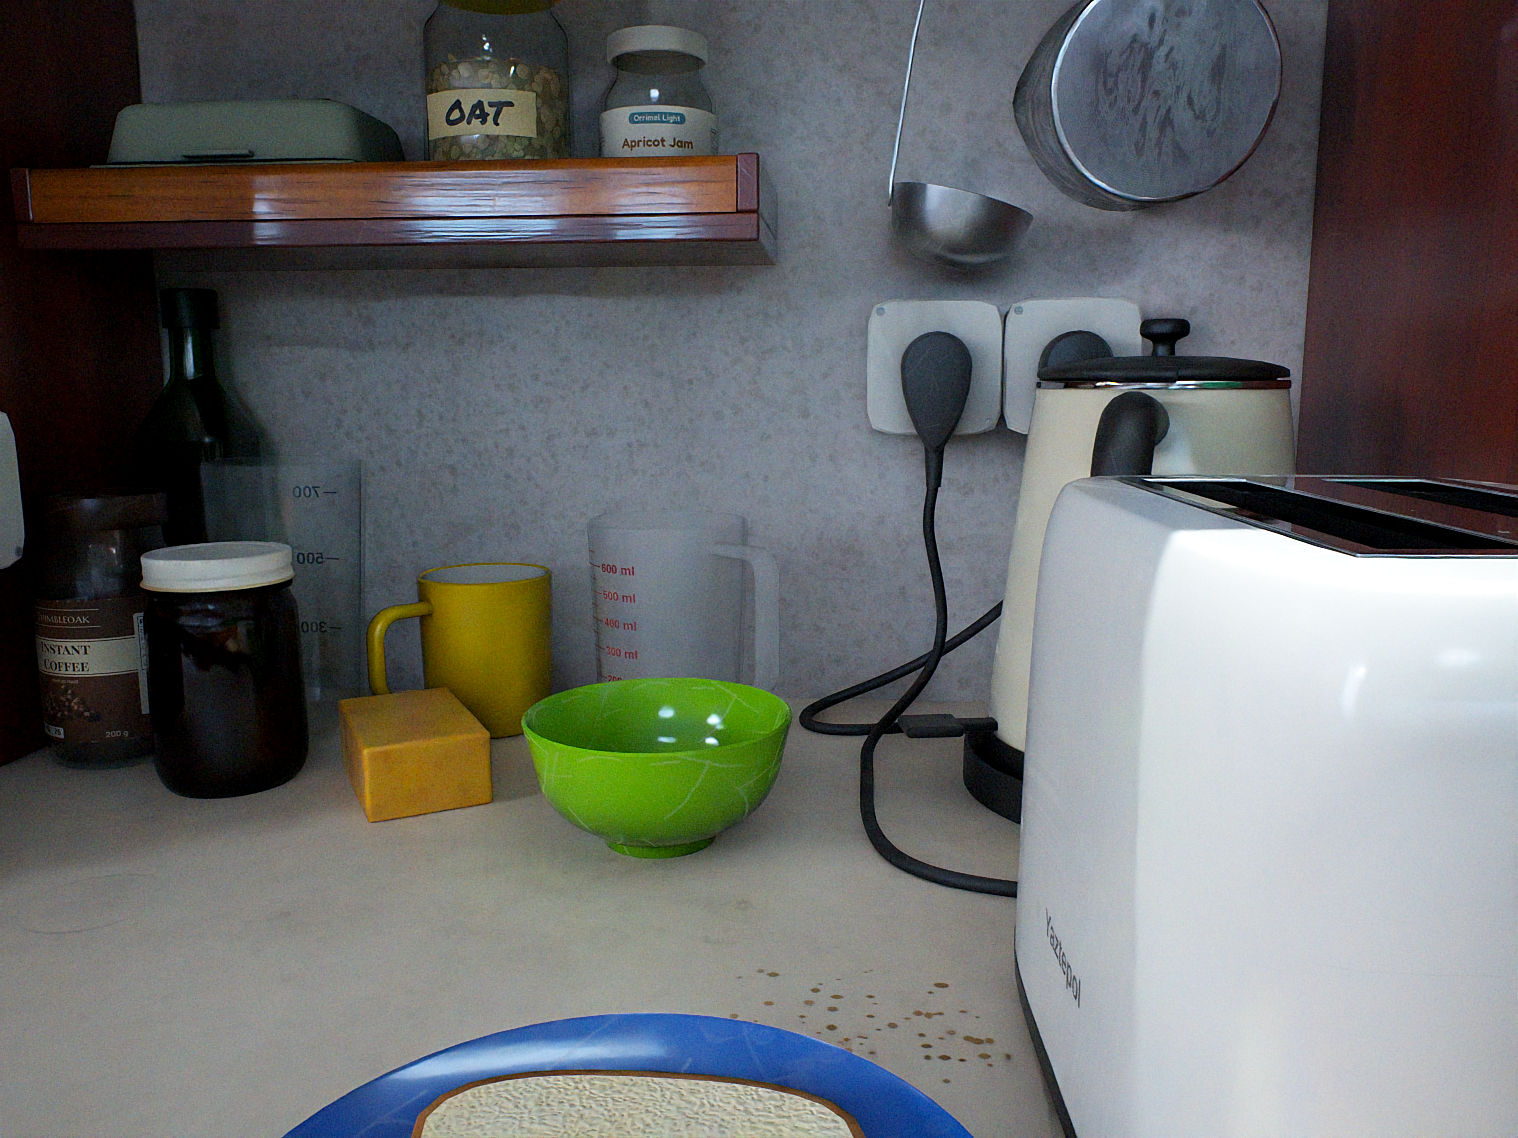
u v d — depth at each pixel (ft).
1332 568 0.681
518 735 2.303
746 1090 1.015
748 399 2.492
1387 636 0.640
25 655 2.169
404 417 2.567
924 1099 1.032
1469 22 1.726
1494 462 1.644
